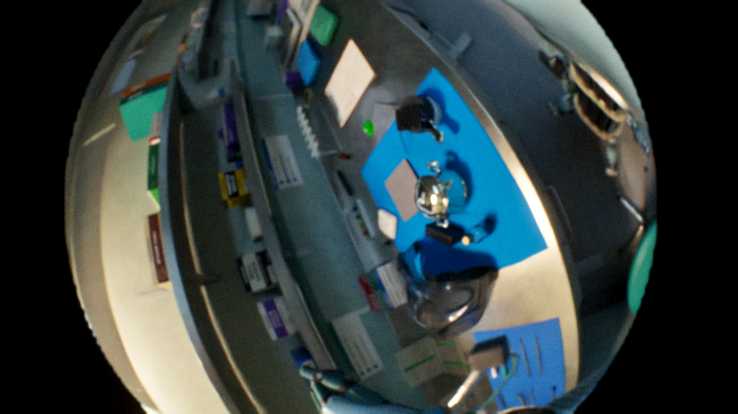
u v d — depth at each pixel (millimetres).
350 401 156
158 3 1144
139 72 948
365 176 912
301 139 1229
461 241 600
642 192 439
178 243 604
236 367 670
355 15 707
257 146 1105
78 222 471
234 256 866
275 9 1453
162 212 547
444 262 668
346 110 912
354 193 1015
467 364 630
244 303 804
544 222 390
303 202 1086
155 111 776
